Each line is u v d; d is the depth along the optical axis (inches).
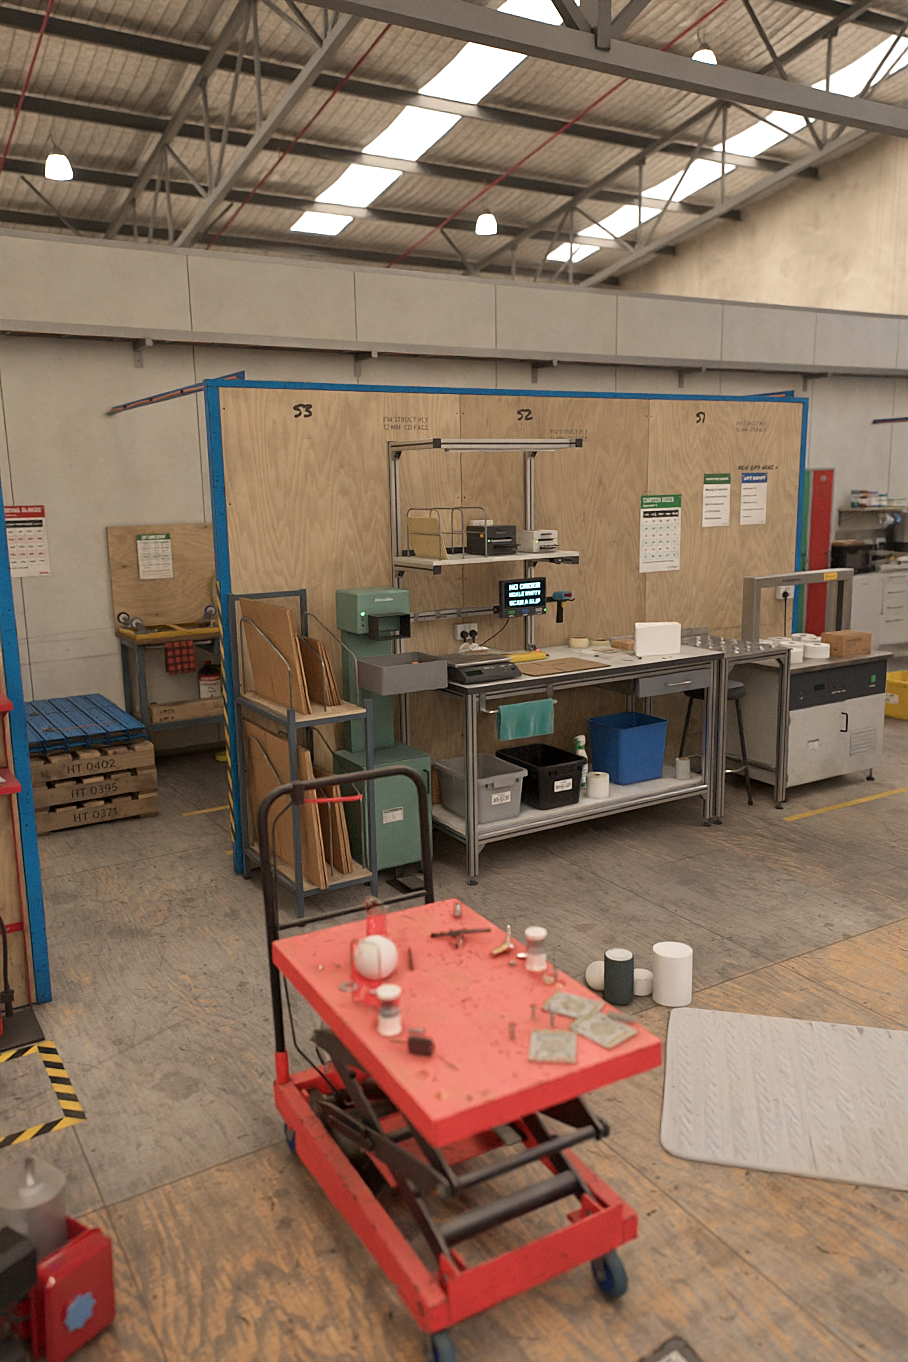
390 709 187.04
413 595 198.10
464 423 198.08
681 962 136.71
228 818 219.70
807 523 356.84
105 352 248.53
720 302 344.70
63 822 212.86
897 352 393.23
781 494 245.04
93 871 191.23
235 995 143.70
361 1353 84.99
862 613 371.79
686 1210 100.39
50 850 202.85
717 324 345.57
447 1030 85.68
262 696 176.81
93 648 257.52
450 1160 102.76
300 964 97.92
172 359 256.71
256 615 169.72
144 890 181.66
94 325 237.45
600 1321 87.65
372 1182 94.29
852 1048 126.85
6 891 138.09
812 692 221.00
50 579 249.91
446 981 94.00
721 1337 85.95
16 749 135.90
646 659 195.96
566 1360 83.95
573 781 192.23
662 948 139.17
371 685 169.88
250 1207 101.98
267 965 152.36
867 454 393.56
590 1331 86.67
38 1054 130.23
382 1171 101.37
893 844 196.93
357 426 186.82
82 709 237.93
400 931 104.58
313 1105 105.97
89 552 253.55
